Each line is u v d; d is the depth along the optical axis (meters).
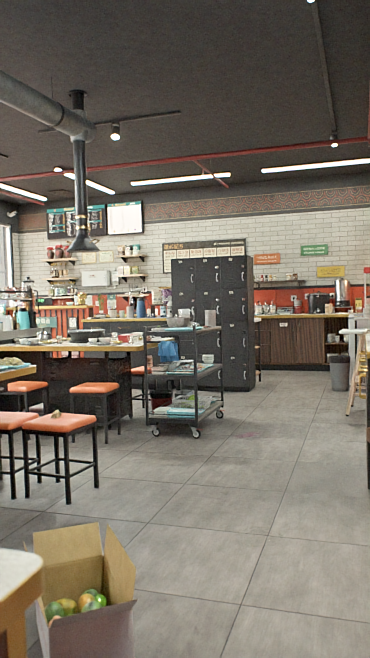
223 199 9.024
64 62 4.275
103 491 3.193
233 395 6.285
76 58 4.211
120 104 5.220
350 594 2.011
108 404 4.725
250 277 6.570
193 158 6.496
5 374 2.897
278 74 4.618
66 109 4.599
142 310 7.069
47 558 1.906
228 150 6.937
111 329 6.917
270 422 4.859
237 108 5.418
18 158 7.033
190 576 2.178
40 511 2.910
